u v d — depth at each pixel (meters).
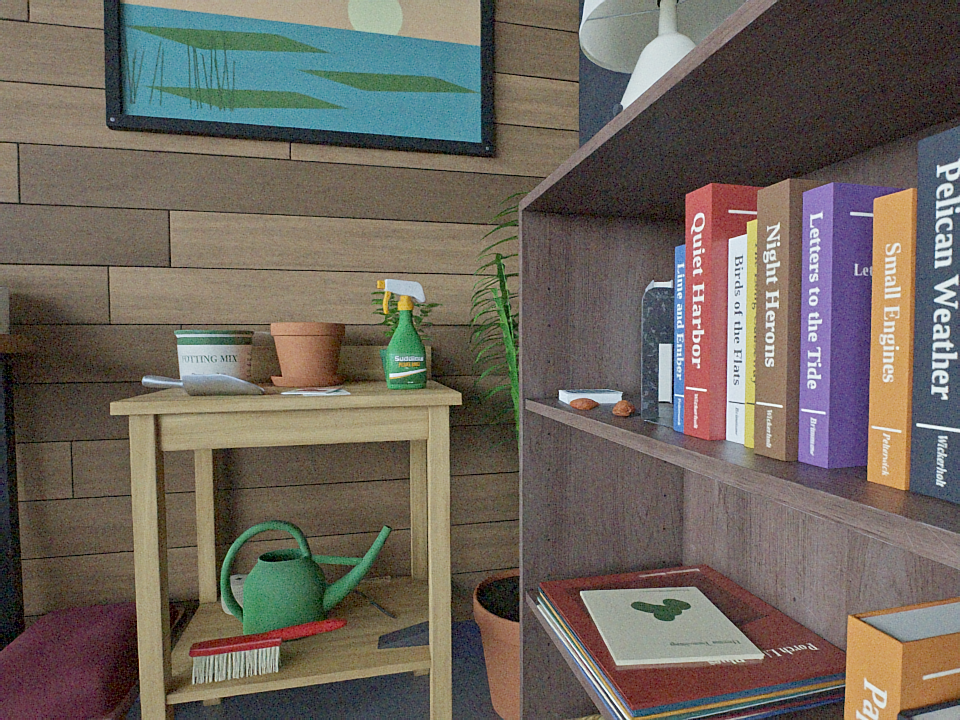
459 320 1.442
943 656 0.344
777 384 0.425
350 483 1.392
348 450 1.388
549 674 0.961
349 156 1.359
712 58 0.428
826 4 0.359
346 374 1.247
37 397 1.220
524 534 0.940
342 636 1.114
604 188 0.788
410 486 1.399
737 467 0.410
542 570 0.950
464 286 1.441
